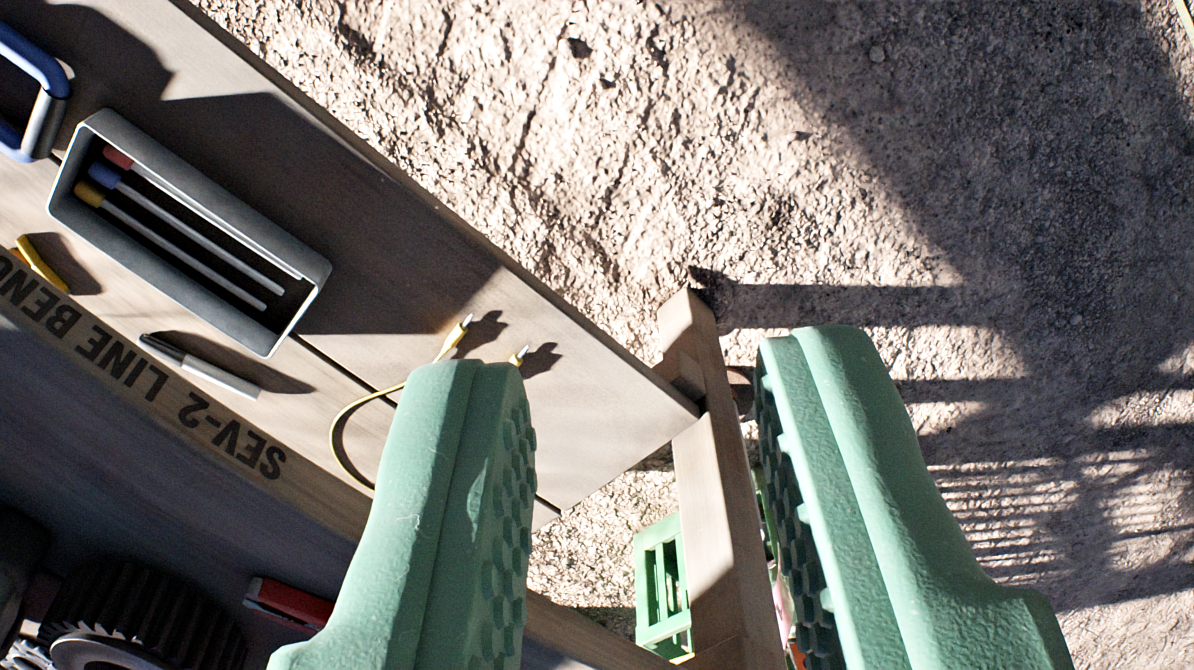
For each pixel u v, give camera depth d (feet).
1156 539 4.238
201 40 1.736
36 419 0.855
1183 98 2.558
